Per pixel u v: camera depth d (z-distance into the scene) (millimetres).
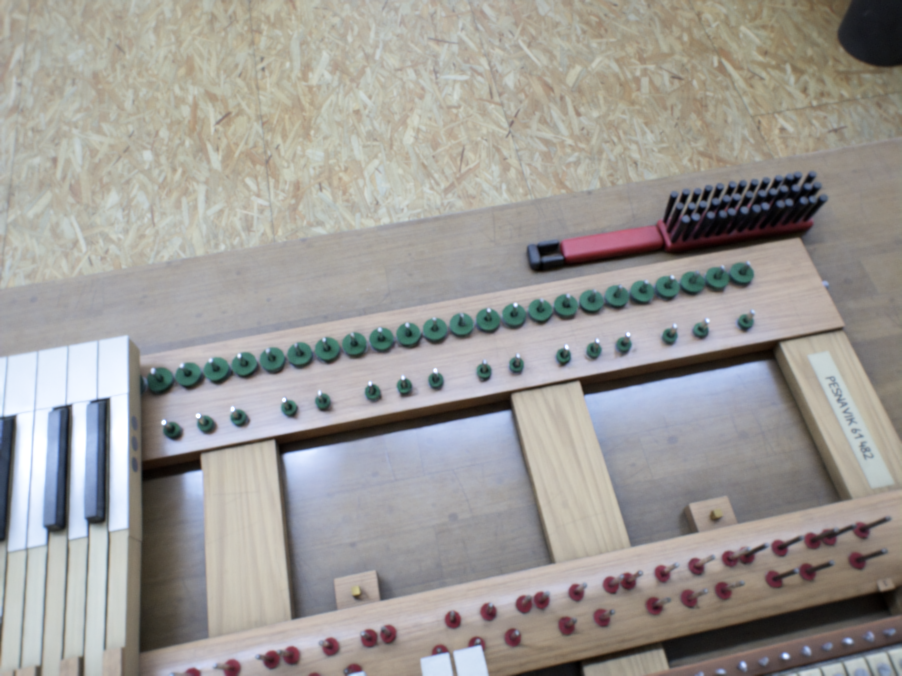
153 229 1795
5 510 501
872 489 552
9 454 519
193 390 588
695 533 528
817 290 629
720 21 2137
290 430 572
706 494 570
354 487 575
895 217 695
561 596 503
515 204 705
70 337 639
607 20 2142
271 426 573
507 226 693
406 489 574
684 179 719
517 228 692
